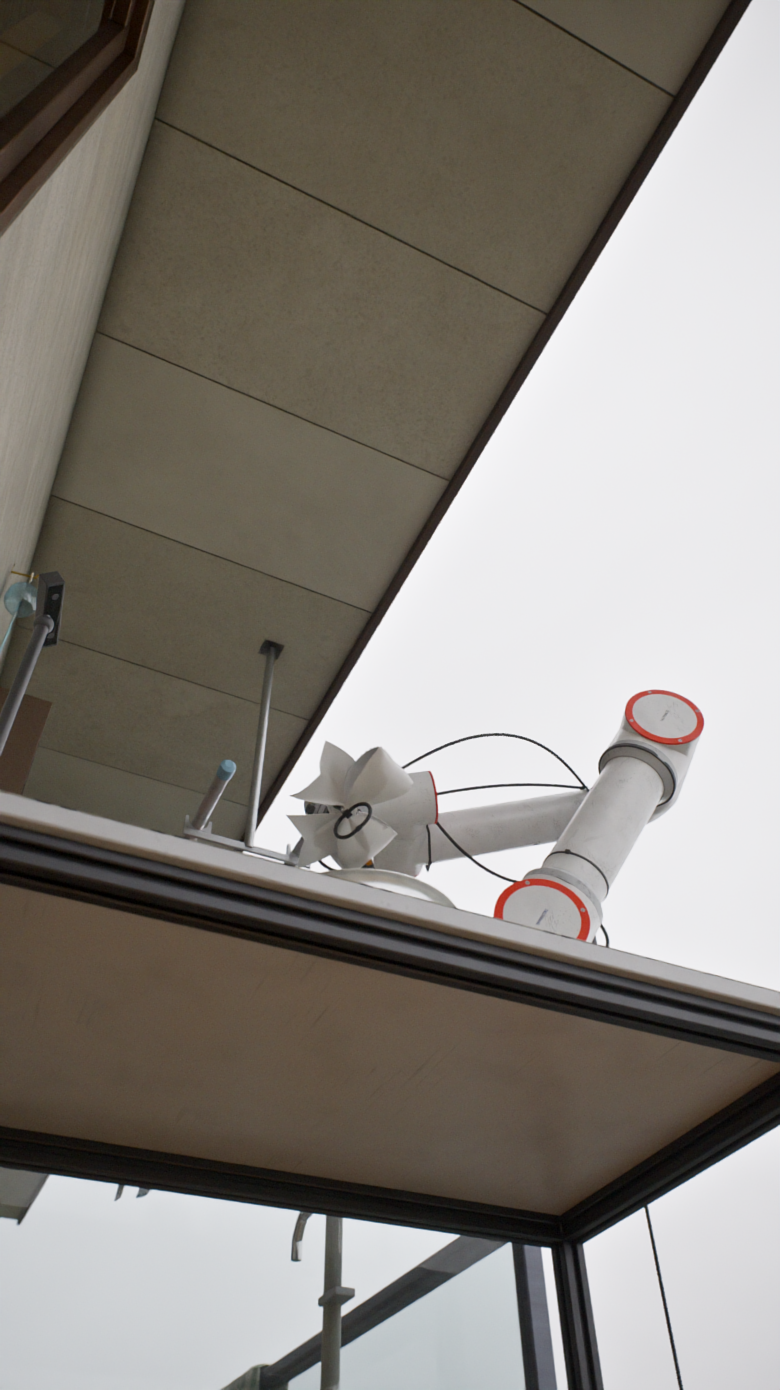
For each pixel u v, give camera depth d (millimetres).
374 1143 1174
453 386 2171
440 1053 1022
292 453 2279
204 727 2890
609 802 1338
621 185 1894
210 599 2567
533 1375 1362
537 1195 1294
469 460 2271
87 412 2202
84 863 770
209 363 2128
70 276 1397
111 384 2158
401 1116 1124
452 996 943
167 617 2606
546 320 2062
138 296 2027
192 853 798
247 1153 1189
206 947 880
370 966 843
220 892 802
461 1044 1009
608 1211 1251
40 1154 1123
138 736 2913
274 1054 1018
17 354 1166
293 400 2189
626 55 1747
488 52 1742
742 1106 1092
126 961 894
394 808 1396
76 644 2672
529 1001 887
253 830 2214
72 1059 1020
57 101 1004
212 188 1888
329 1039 998
